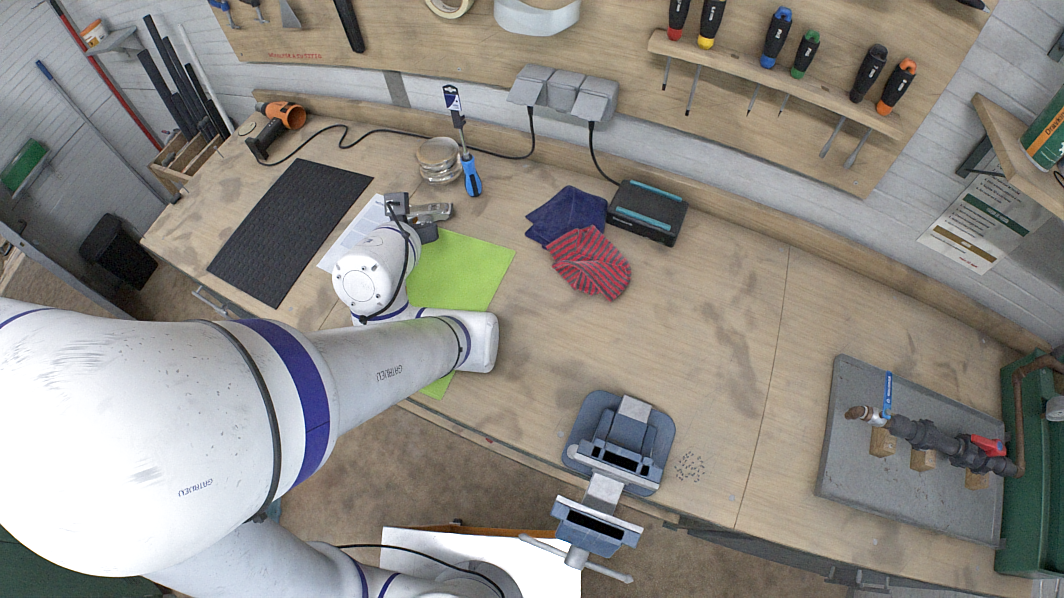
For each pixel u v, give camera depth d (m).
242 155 1.113
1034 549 0.418
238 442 0.151
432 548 0.788
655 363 0.762
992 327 0.714
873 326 0.774
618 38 0.651
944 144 0.517
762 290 0.824
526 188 0.969
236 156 1.115
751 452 0.677
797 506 0.626
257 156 1.057
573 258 0.854
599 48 0.683
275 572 0.336
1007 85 0.370
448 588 0.555
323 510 1.461
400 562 0.773
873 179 0.637
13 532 0.075
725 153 0.787
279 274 0.885
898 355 0.739
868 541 0.580
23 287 2.128
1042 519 0.429
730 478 0.659
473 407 0.737
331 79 1.040
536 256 0.879
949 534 0.542
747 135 0.705
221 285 0.885
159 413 0.118
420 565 0.771
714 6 0.501
